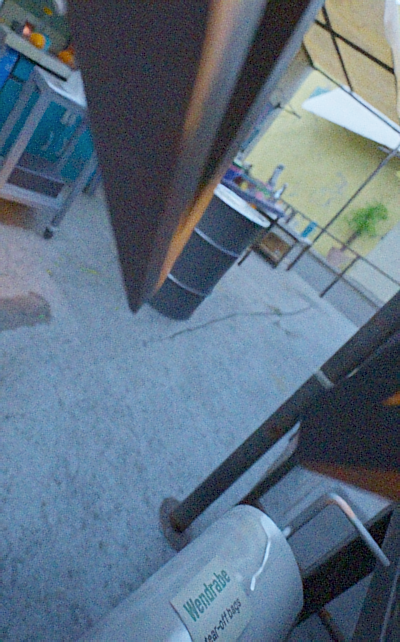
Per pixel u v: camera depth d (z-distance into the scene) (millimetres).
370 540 234
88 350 1201
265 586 202
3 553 635
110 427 992
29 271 1381
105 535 755
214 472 821
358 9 2610
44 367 1034
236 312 2299
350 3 2640
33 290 1298
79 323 1292
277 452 1331
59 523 725
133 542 776
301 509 969
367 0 2399
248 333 2123
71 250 1717
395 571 212
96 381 1105
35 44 1737
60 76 1916
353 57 3538
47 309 1255
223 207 1559
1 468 748
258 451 760
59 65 1826
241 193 2403
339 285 6400
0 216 1600
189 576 190
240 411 1413
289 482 1230
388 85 3360
